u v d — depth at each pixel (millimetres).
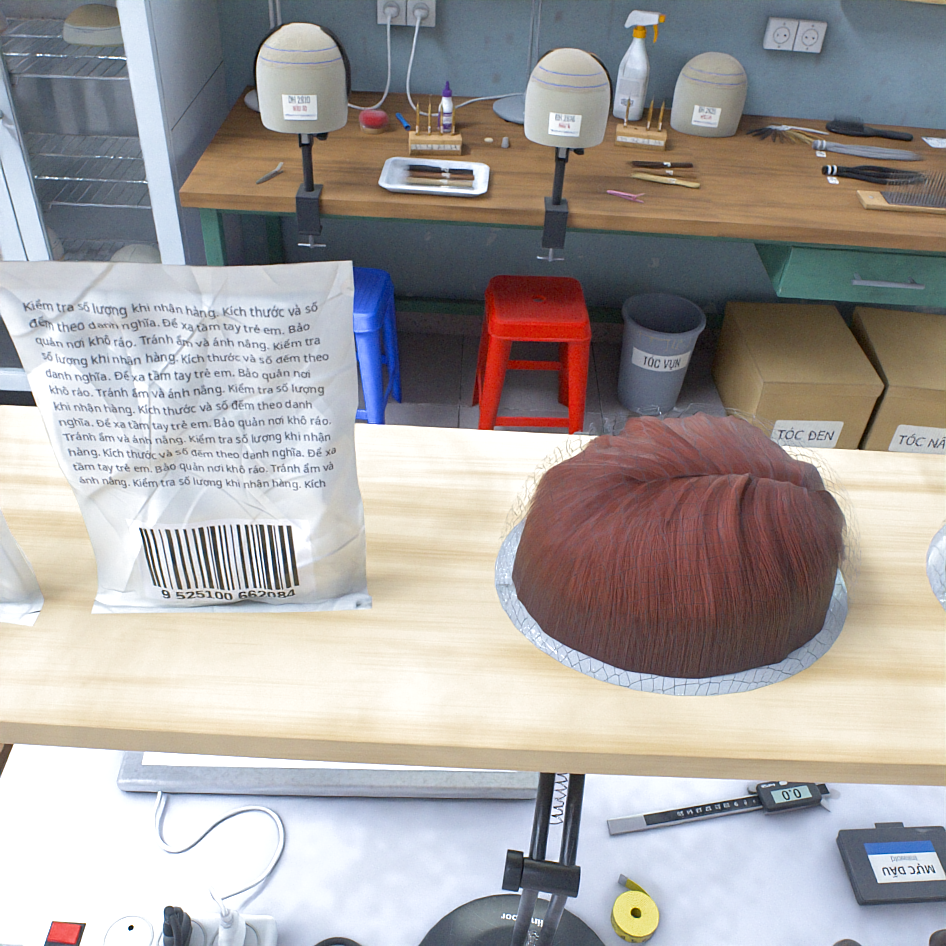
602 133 1889
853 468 602
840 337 2679
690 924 847
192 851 876
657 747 437
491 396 2435
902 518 568
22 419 597
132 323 382
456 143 2200
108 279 366
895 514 570
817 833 921
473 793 920
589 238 2829
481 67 2505
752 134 2440
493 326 2323
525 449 600
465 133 2334
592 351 3027
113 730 431
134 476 433
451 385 2841
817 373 2530
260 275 368
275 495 444
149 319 383
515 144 2296
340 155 2190
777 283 2177
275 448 429
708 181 2186
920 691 468
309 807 917
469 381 2863
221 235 2107
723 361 2833
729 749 437
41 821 889
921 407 2548
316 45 1779
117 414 408
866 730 449
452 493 564
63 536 520
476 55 2485
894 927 852
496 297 2391
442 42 2465
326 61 1791
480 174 2130
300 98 1815
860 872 875
